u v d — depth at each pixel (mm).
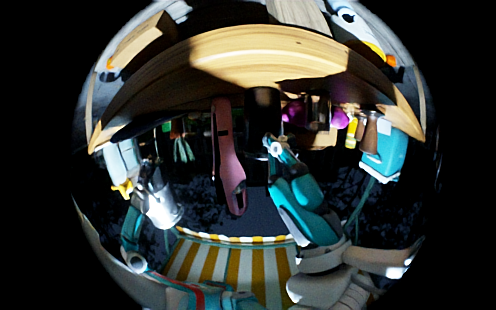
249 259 1007
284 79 92
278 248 1165
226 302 116
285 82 102
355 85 60
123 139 90
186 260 824
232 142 187
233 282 661
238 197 215
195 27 199
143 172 210
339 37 143
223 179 190
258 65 62
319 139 321
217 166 205
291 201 64
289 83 105
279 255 1046
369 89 52
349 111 255
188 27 178
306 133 316
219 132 167
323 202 57
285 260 954
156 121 154
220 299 122
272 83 109
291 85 112
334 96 127
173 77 52
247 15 189
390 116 99
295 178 67
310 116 136
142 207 178
